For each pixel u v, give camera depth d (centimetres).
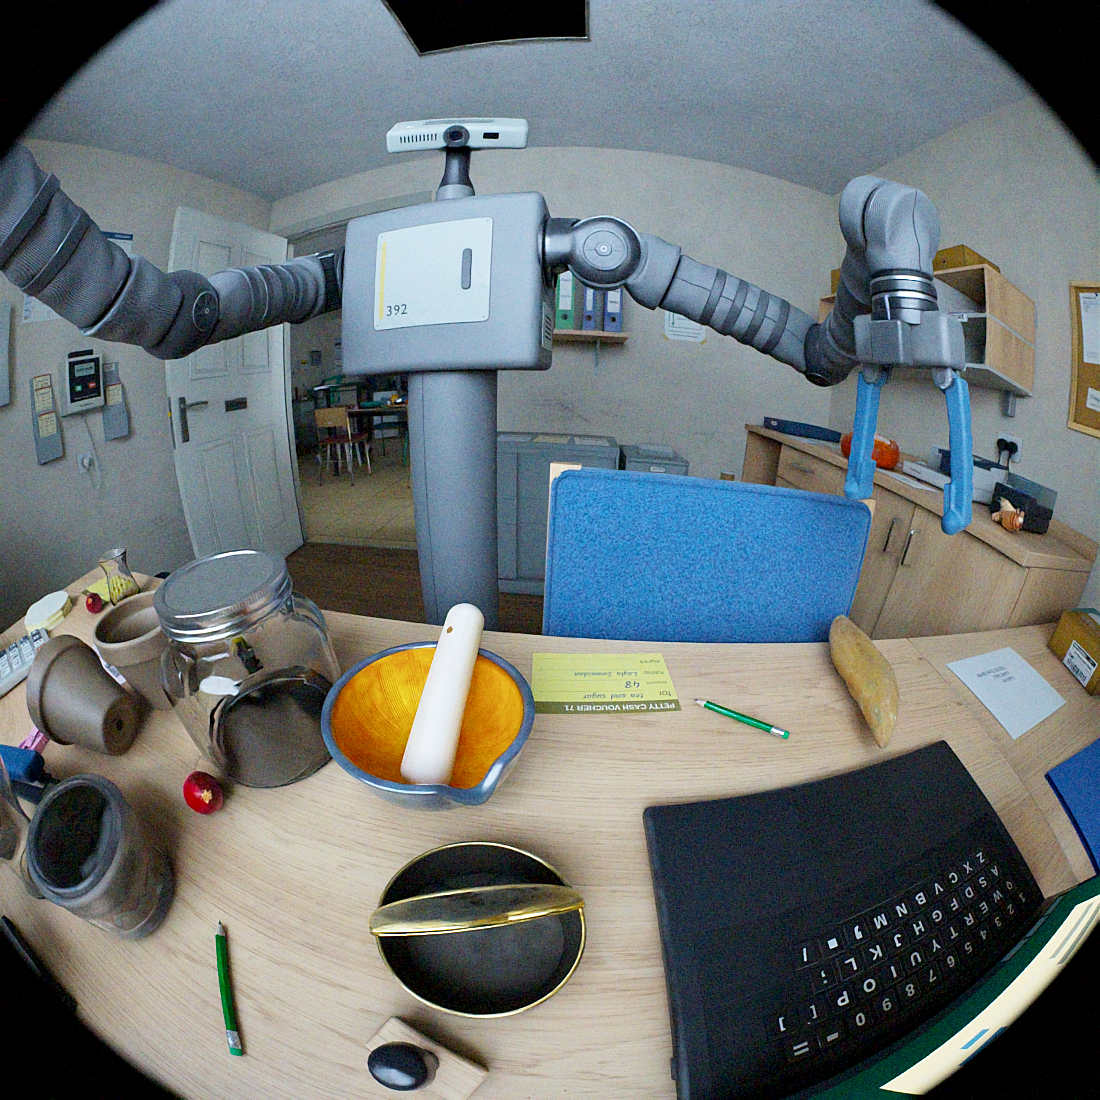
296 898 15.8
